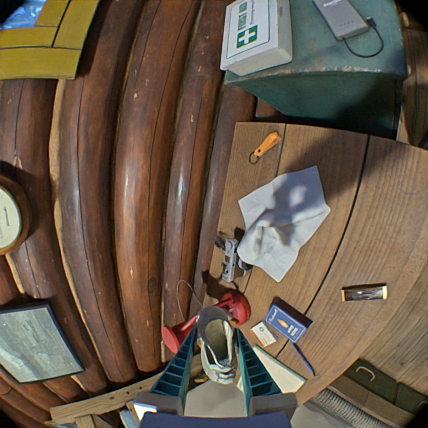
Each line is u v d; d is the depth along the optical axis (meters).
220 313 0.162
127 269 0.531
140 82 0.362
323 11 0.180
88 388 0.554
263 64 0.316
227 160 0.620
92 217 0.401
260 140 0.484
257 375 0.098
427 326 0.524
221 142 0.599
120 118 0.398
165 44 0.336
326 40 0.217
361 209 0.306
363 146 0.285
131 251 0.512
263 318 0.526
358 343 0.296
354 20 0.148
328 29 0.204
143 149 0.424
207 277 0.783
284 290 0.466
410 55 0.431
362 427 0.405
